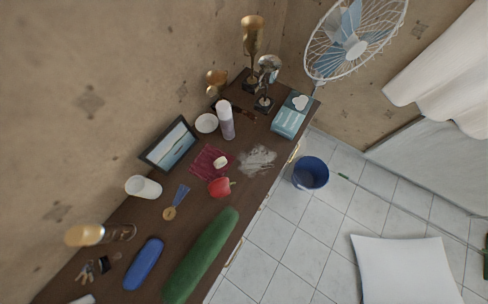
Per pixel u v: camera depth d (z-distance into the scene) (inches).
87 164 18.19
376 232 54.75
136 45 16.32
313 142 67.30
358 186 60.56
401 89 34.32
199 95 28.45
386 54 35.98
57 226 18.88
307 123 30.64
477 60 25.57
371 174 62.32
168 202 25.10
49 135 14.18
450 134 38.28
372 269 47.26
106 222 23.97
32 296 20.75
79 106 14.93
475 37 23.52
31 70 11.56
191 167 27.20
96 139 17.65
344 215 56.71
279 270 50.54
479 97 28.43
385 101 43.84
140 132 21.99
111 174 21.48
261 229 54.86
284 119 28.02
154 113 22.34
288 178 61.52
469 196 48.79
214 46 25.52
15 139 12.59
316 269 50.70
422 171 50.97
